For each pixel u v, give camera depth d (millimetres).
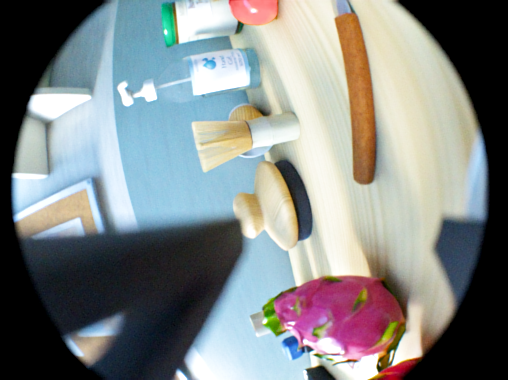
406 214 119
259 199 275
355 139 132
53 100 220
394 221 132
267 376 402
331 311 120
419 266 110
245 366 387
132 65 316
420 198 104
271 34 210
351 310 115
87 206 292
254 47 267
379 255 155
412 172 107
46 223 265
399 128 107
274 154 328
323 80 164
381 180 137
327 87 163
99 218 299
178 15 220
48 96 199
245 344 385
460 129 62
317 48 151
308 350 303
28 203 262
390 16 71
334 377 288
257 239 383
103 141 312
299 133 234
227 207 369
